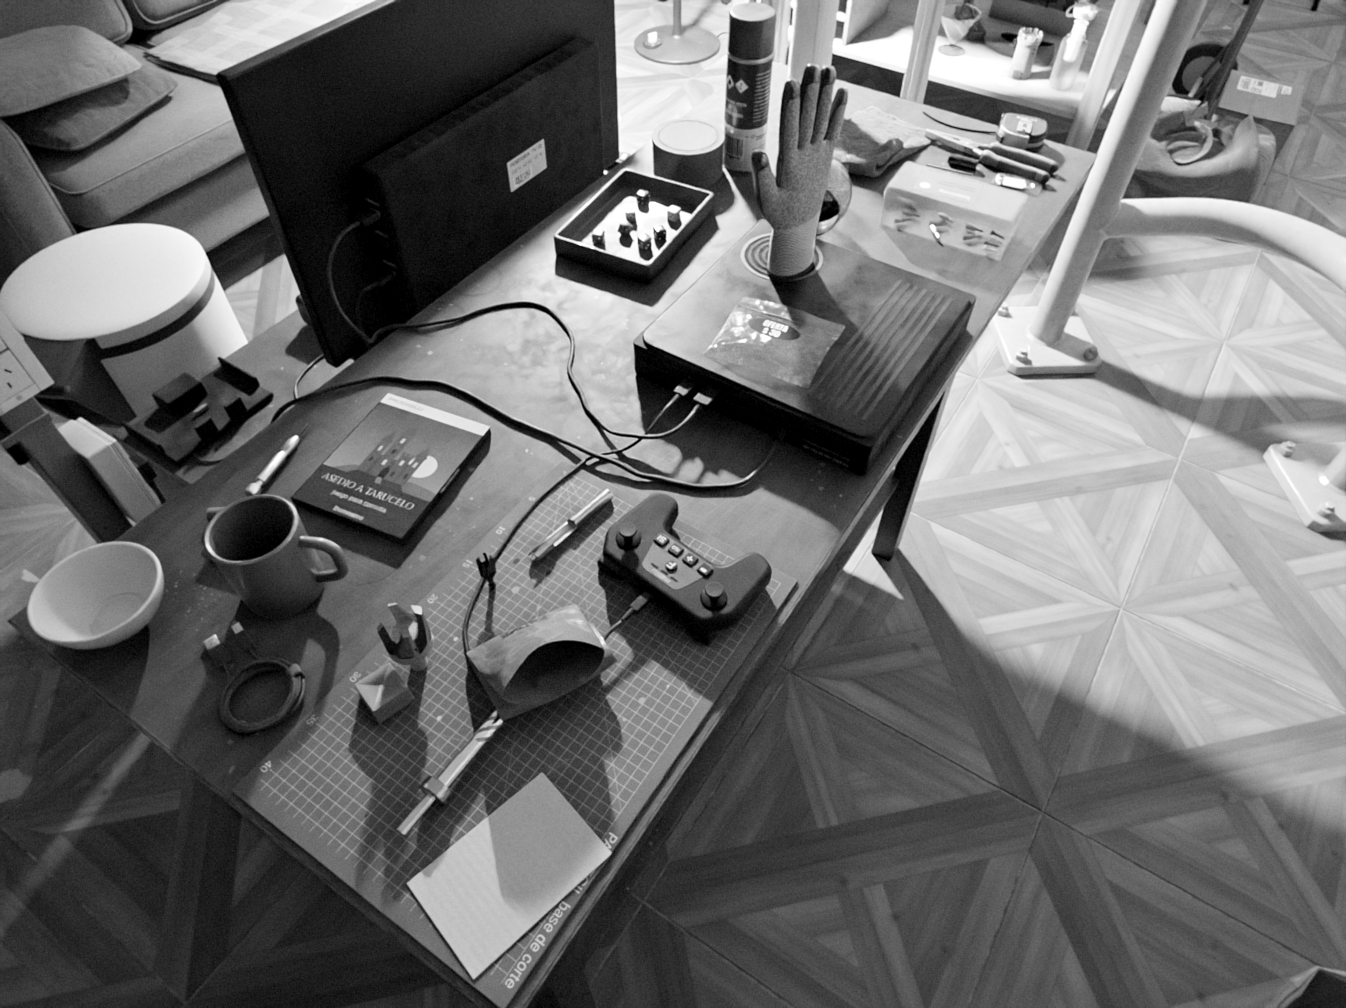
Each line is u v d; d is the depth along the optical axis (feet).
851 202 4.244
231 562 2.482
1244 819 4.780
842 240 4.040
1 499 6.150
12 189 5.814
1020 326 7.279
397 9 3.682
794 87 2.965
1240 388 6.978
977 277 3.868
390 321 4.471
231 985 4.229
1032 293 7.749
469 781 2.384
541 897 2.190
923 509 6.158
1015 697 5.236
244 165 7.219
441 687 2.563
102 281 4.527
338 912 4.442
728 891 4.522
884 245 4.018
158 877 4.543
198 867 4.577
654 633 2.685
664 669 2.606
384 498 2.974
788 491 3.068
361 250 4.098
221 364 4.548
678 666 2.613
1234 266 8.022
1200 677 5.331
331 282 3.853
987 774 4.930
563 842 2.276
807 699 5.218
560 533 2.916
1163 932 4.412
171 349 4.569
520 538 2.914
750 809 4.794
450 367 3.465
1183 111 7.923
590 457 3.136
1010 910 4.473
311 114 3.555
